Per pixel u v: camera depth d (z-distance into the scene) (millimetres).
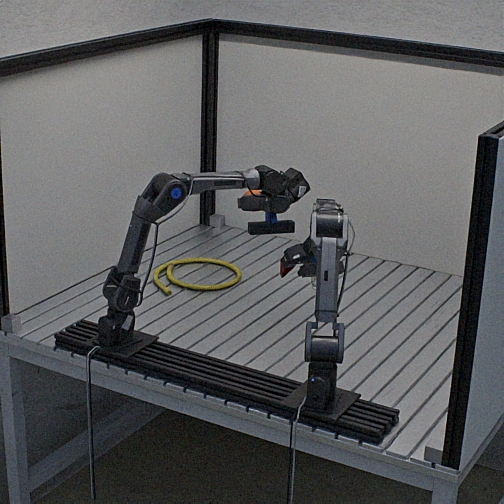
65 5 2775
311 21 3242
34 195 2702
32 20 2673
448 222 3071
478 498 3208
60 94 2710
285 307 2836
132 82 2986
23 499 2829
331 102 3150
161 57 3090
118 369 2454
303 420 2236
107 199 2997
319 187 3260
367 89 3077
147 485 3230
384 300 2905
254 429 2310
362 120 3116
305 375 2450
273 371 2465
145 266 3097
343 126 3154
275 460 3400
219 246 3286
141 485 3229
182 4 3271
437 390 2420
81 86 2781
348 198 3219
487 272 1905
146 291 2912
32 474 2865
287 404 2236
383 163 3123
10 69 2461
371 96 3077
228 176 2483
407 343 2637
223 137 3387
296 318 2767
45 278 2814
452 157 3004
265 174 2548
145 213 2409
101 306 2800
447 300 2941
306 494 3213
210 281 3000
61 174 2785
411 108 3023
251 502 3161
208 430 3574
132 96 3001
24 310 2894
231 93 3321
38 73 2614
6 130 2553
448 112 2968
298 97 3203
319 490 3236
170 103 3185
